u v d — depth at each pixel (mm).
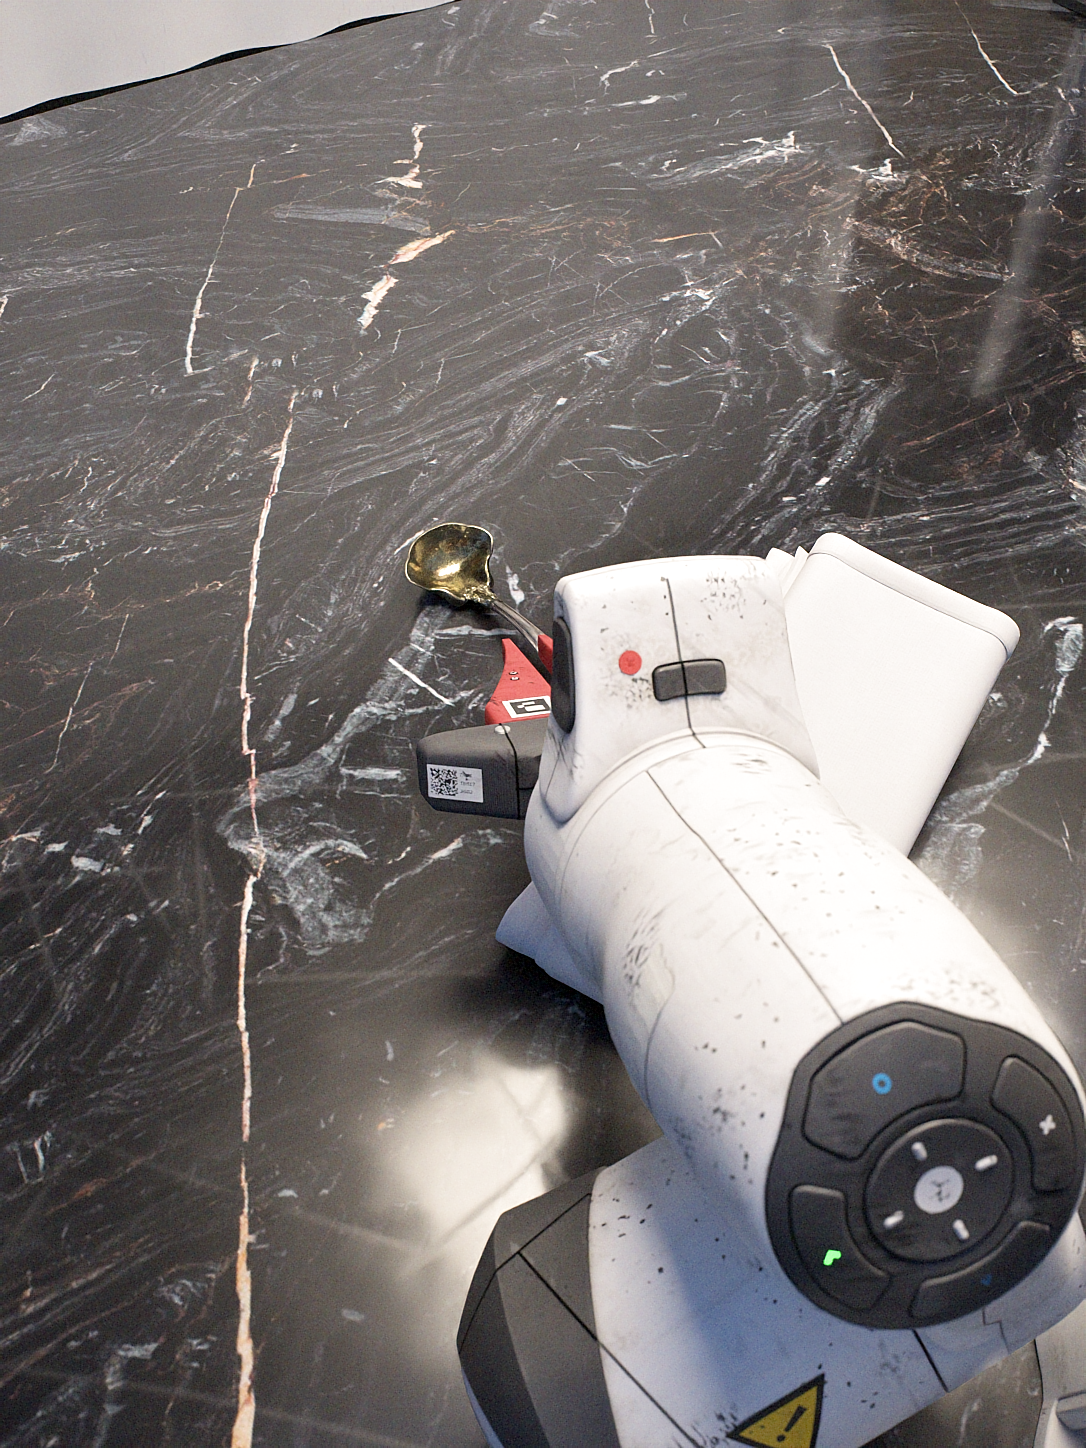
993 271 851
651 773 340
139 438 741
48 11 982
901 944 255
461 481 714
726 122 989
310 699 613
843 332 804
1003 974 260
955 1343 301
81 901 542
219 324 815
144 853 557
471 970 520
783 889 275
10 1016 507
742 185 924
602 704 351
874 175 934
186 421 751
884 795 511
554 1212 341
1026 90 1029
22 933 532
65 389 773
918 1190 244
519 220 894
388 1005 510
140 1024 505
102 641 638
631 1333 308
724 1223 316
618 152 957
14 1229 453
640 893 305
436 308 823
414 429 743
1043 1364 418
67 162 959
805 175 934
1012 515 694
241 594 658
